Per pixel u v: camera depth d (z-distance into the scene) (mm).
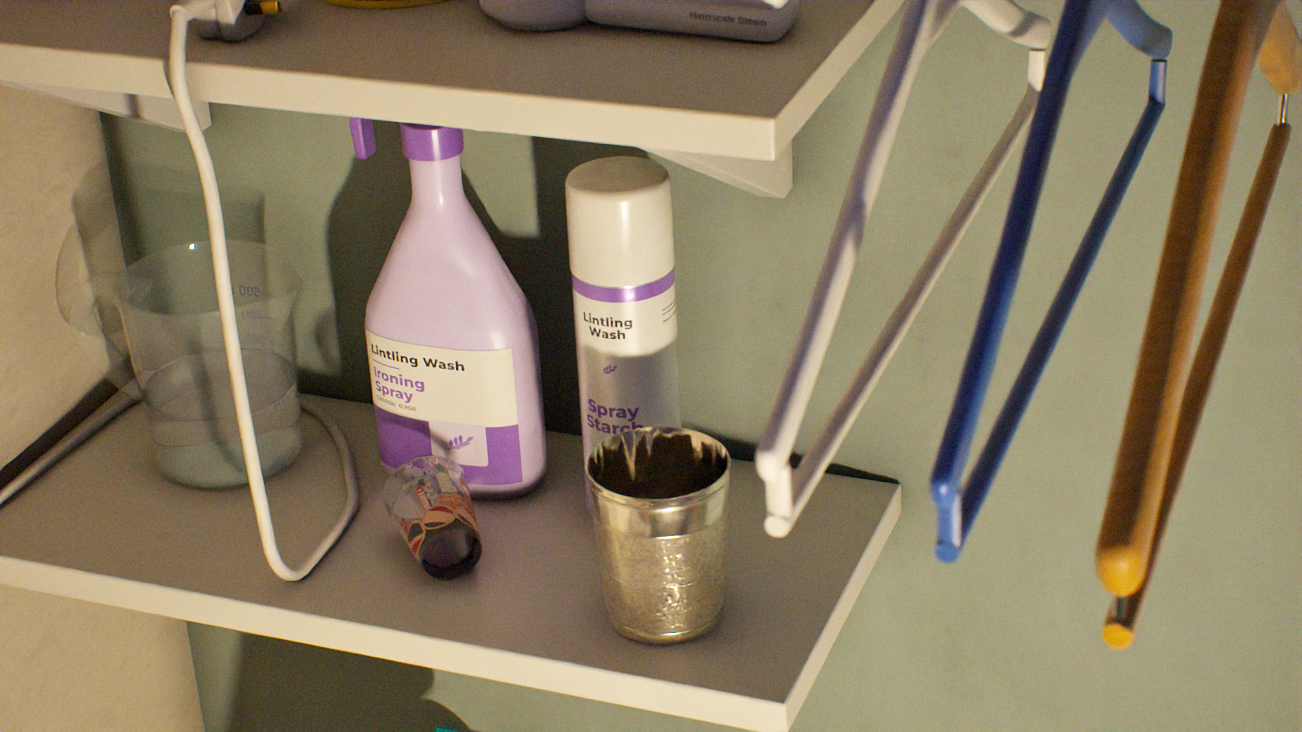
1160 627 1237
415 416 1238
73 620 1384
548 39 1032
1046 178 1140
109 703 1435
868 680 1327
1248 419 1160
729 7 1008
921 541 1268
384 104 998
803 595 1156
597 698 1114
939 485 661
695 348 1264
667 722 1399
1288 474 1167
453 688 1451
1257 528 1188
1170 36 991
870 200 745
